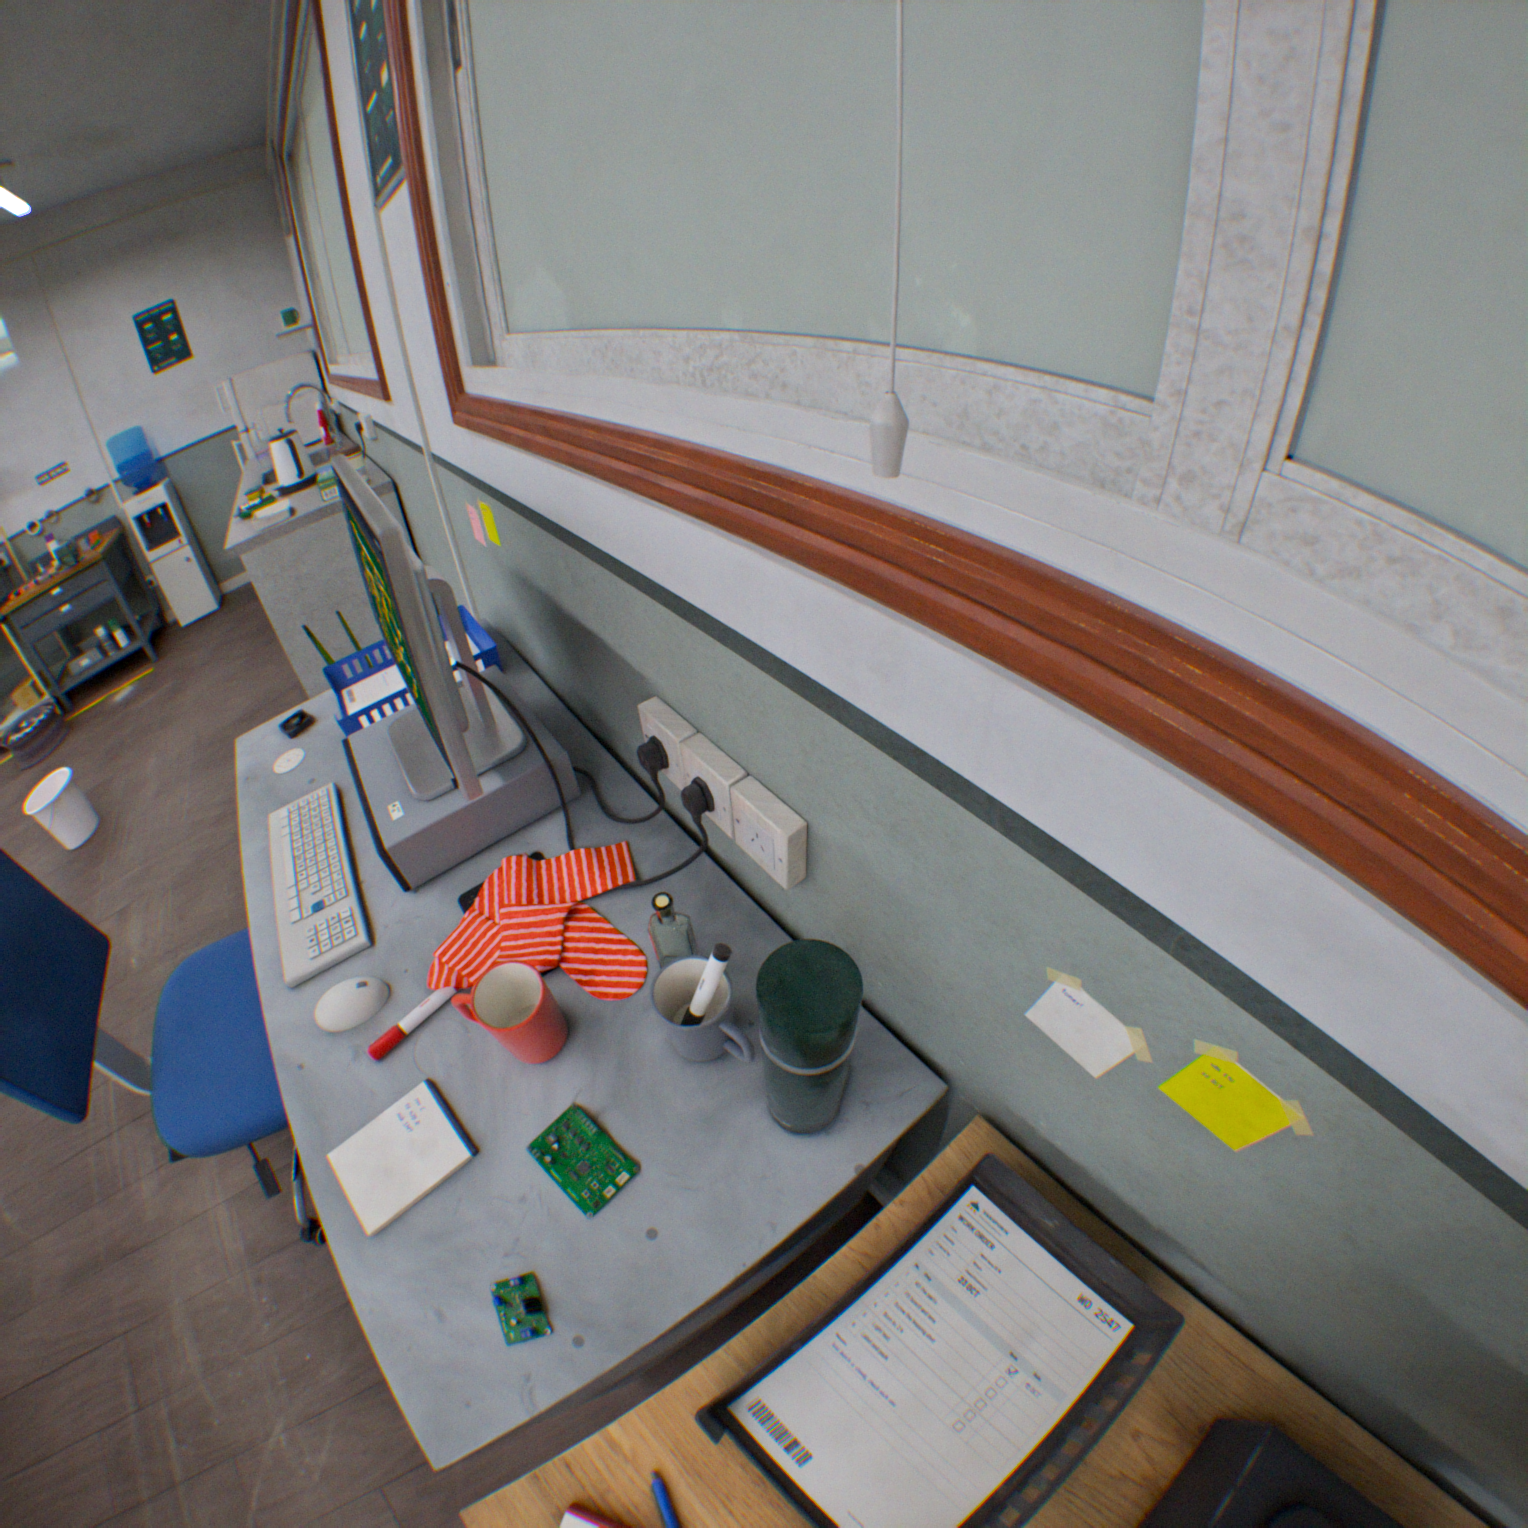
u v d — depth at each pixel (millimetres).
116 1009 1259
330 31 643
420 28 432
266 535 1557
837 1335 404
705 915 745
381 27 478
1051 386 275
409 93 502
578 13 335
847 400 379
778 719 542
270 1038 593
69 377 2064
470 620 1223
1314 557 188
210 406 2846
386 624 702
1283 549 197
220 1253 853
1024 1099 504
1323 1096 249
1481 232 88
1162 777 274
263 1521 466
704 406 419
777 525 395
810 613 439
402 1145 515
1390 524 160
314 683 1905
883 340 343
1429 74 71
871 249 311
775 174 324
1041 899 382
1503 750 139
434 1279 425
